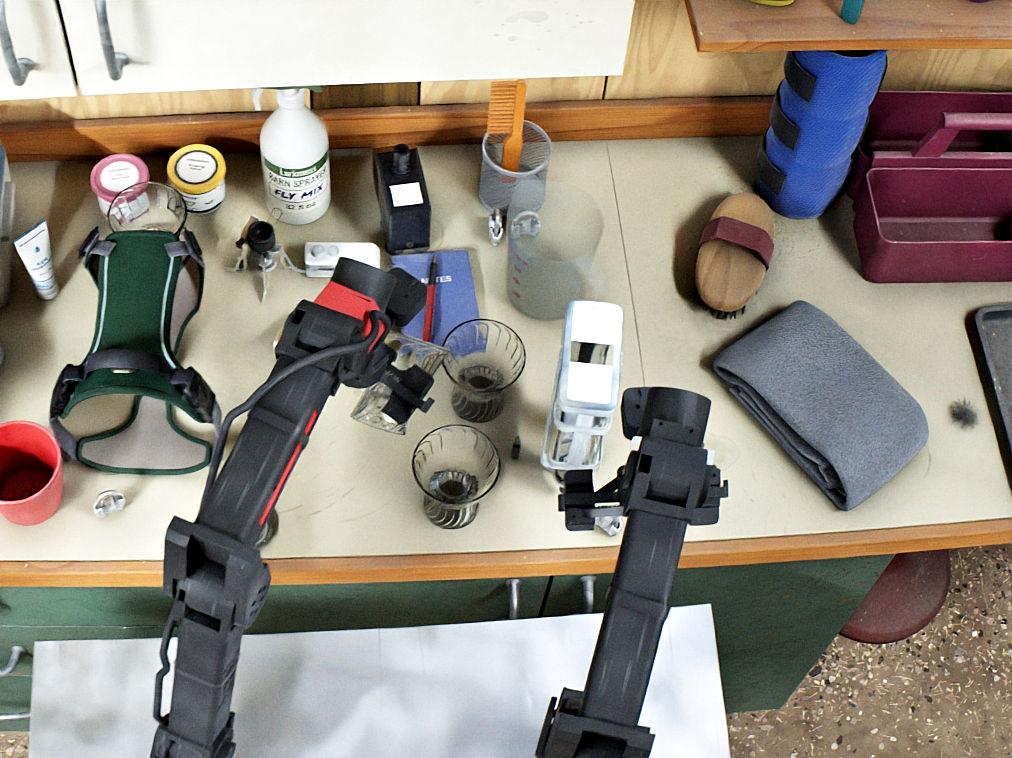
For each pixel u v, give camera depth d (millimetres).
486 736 1652
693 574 1813
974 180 1815
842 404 1697
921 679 2336
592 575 1823
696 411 1345
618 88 1985
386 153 1980
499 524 1762
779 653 2041
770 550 1681
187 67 1545
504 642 1712
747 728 2358
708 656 1654
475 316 1913
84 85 1578
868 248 1825
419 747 1659
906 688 2334
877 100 1906
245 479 1400
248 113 2079
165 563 1413
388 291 1531
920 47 1593
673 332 1864
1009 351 1753
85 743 1727
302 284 1995
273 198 2021
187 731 1556
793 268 1885
